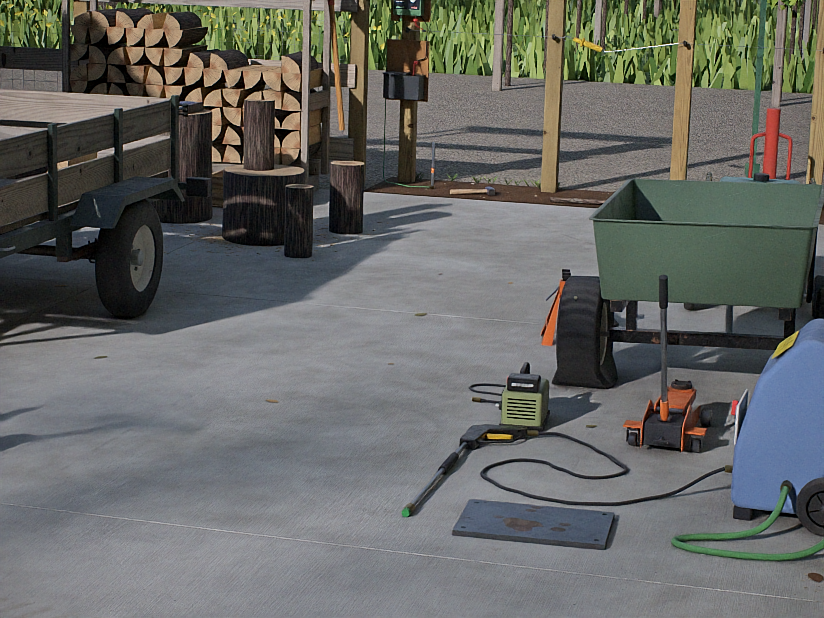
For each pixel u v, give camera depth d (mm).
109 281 6734
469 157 11941
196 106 9090
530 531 4617
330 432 5500
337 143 10340
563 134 13400
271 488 4947
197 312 7084
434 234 8989
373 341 6693
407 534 4613
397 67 10542
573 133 13484
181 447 5298
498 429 5474
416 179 10795
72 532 4547
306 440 5409
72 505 4752
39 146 6384
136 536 4533
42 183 6433
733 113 15319
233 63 9969
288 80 9786
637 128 13951
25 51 10723
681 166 10252
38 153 6381
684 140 10217
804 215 6415
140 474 5032
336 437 5450
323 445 5364
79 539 4498
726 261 5597
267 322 6949
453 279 7886
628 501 4900
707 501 4950
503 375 6253
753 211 6459
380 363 6367
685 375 6330
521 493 4953
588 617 4096
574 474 5132
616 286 5715
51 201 6484
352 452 5303
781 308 5605
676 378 6284
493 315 7194
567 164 11750
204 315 7035
